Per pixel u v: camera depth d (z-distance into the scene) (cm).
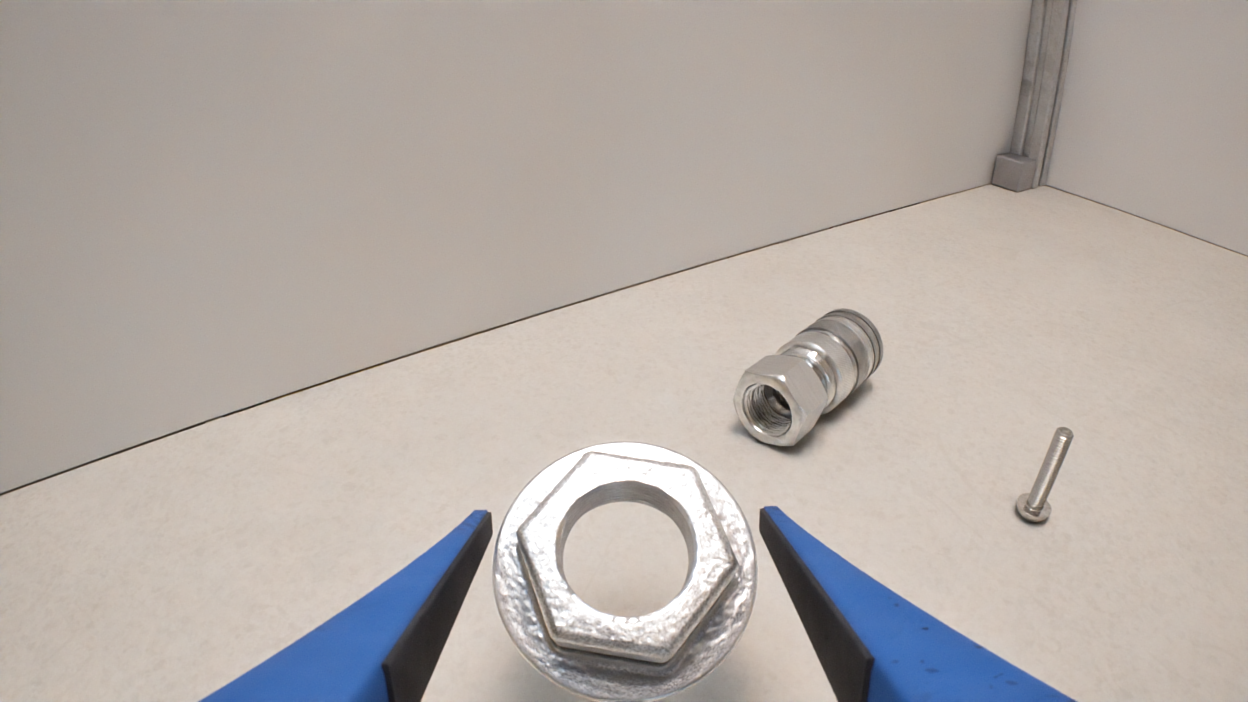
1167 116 56.7
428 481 29.4
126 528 26.2
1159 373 35.3
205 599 23.1
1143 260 51.7
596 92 38.8
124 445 31.2
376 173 33.6
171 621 22.0
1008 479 28.2
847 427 32.2
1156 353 37.4
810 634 12.0
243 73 27.6
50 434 28.4
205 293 30.9
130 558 24.6
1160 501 25.9
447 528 26.9
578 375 36.9
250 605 23.0
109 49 23.5
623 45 38.3
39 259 25.2
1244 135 50.8
